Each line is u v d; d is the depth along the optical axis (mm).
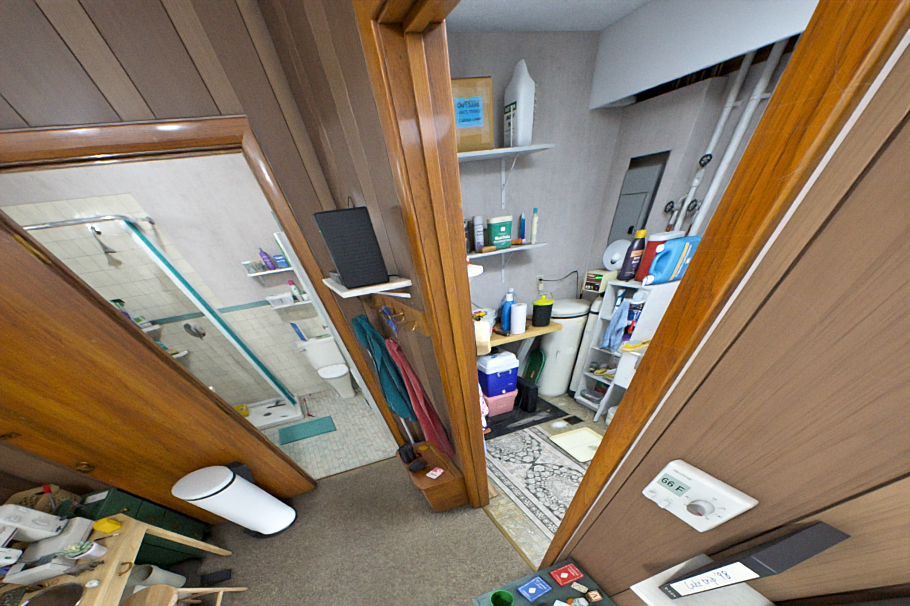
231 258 2593
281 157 1028
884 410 216
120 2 739
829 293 209
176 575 1889
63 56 765
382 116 553
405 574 1811
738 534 375
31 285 1025
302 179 1086
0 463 1480
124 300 2558
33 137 832
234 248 2549
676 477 392
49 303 1073
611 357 2697
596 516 665
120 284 2472
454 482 1849
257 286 2814
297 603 1742
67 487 1710
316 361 3446
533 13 1260
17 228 967
